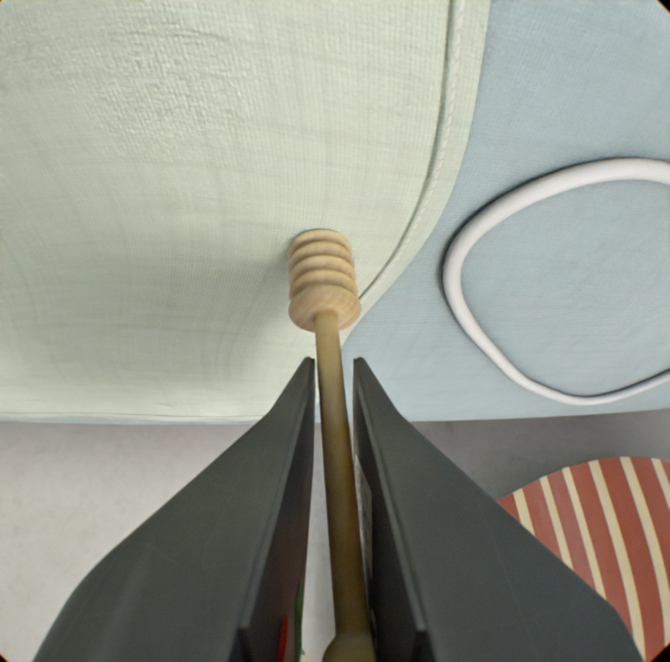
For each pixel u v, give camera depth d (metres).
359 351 0.183
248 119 0.088
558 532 0.231
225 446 0.273
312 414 0.091
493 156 0.101
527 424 0.309
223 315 0.151
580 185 0.102
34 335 0.155
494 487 0.278
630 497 0.249
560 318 0.170
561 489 0.251
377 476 0.060
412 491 0.054
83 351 0.168
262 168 0.099
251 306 0.147
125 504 0.244
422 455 0.062
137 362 0.178
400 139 0.093
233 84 0.081
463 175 0.105
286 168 0.099
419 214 0.114
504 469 0.287
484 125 0.093
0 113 0.079
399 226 0.118
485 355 0.195
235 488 0.055
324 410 0.091
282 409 0.076
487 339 0.173
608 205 0.116
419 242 0.124
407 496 0.053
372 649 0.062
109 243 0.117
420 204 0.111
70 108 0.081
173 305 0.144
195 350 0.172
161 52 0.074
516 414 0.273
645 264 0.141
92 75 0.076
